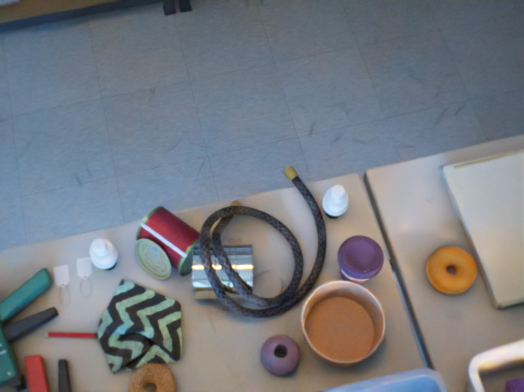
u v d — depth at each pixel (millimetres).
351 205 1463
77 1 2452
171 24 2573
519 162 1472
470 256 1380
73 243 1425
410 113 2419
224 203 1463
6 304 1335
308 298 1294
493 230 1408
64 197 2281
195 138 2375
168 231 1344
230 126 2395
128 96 2443
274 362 1275
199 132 2384
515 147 1522
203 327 1354
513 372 1317
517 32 2565
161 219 1357
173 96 2444
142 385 1290
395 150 2359
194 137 2376
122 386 1307
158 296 1374
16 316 1362
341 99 2442
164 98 2440
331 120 2406
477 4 2618
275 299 1330
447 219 1451
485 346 1341
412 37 2553
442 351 1337
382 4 2616
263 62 2505
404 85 2467
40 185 2299
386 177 1490
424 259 1414
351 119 2408
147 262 1390
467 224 1414
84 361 1326
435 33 2561
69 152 2350
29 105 2426
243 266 1299
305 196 1451
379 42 2543
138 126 2393
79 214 2257
